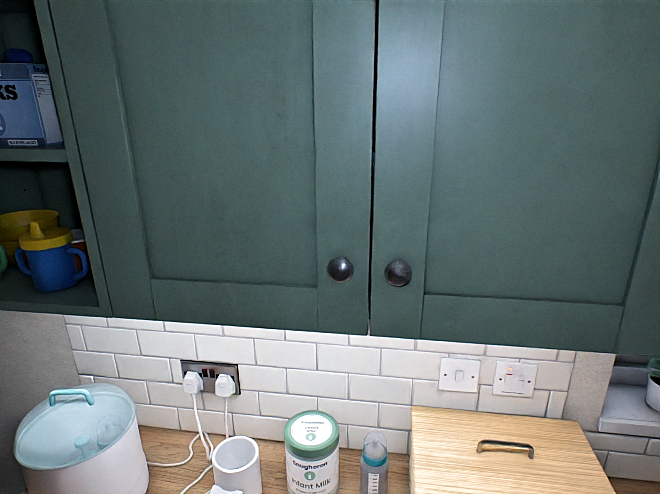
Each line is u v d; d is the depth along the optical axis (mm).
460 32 464
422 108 488
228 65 510
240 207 570
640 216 502
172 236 600
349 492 982
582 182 498
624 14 437
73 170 578
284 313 607
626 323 541
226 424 1080
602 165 489
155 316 641
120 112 541
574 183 500
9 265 809
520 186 510
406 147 505
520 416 961
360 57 479
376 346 983
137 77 531
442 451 869
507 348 937
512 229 529
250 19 489
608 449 989
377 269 564
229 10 489
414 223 535
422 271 556
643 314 533
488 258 546
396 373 1000
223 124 535
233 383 1056
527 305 551
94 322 1076
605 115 471
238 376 1063
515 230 528
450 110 492
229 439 968
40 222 797
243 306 613
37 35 834
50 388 1184
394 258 555
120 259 615
